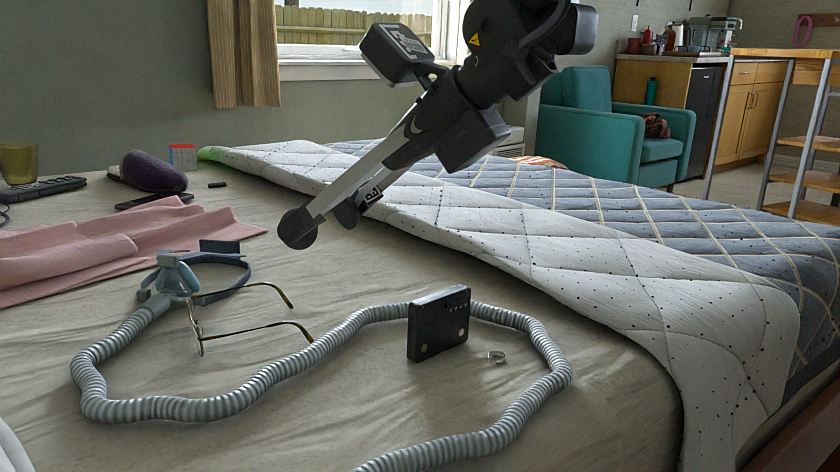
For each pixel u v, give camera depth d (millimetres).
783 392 989
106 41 2420
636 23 4795
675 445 814
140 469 559
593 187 1622
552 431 645
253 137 2923
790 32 5400
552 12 481
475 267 1071
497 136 495
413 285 984
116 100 2495
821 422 1205
